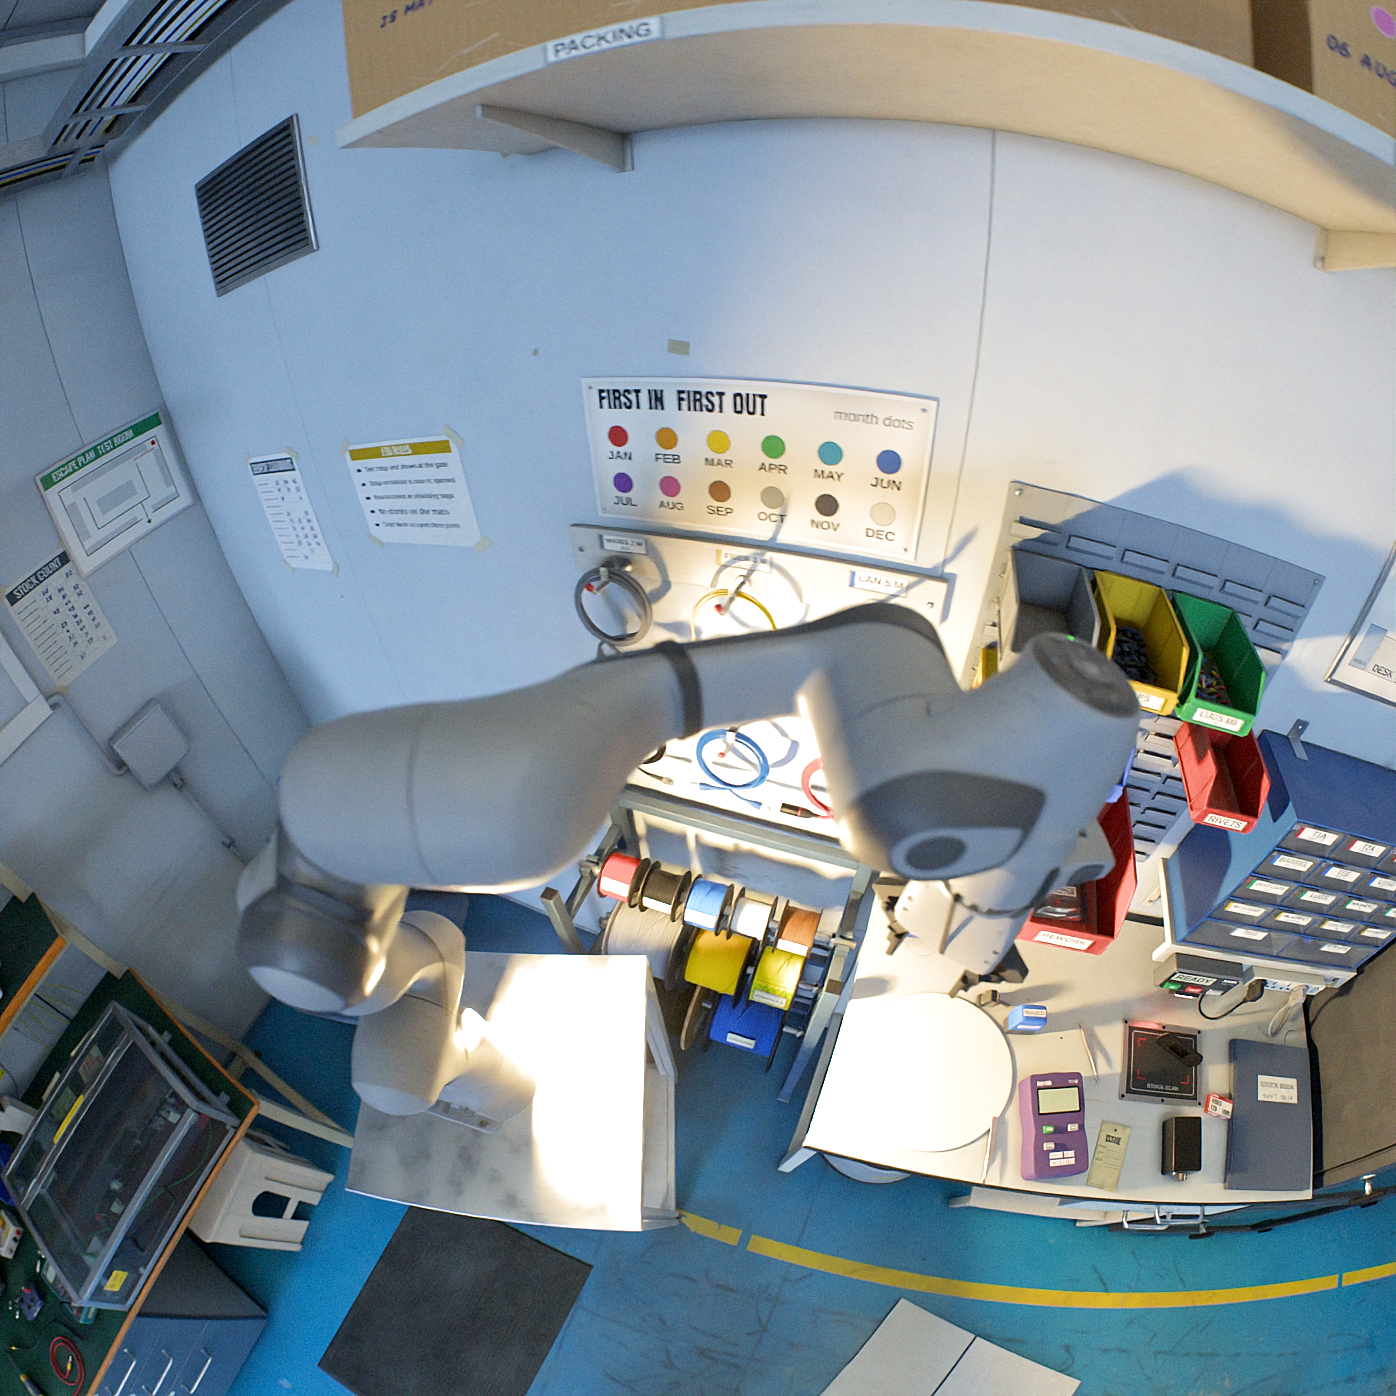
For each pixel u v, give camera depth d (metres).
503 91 0.286
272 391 0.912
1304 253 0.277
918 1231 1.189
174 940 1.360
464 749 0.285
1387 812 0.485
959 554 0.698
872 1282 1.097
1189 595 0.579
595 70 0.270
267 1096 1.475
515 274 0.643
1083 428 0.532
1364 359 0.302
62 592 0.927
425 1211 1.265
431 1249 1.179
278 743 1.696
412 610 1.188
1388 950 0.544
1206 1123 0.629
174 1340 0.567
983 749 0.270
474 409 0.810
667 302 0.617
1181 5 0.097
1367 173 0.108
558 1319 1.052
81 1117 0.680
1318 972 0.633
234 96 0.475
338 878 0.311
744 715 0.389
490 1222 1.259
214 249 0.700
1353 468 0.380
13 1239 0.449
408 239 0.638
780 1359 0.955
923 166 0.414
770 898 1.400
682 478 0.772
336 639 1.391
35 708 0.896
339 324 0.769
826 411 0.641
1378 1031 0.496
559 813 0.296
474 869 0.289
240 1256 1.040
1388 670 0.470
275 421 0.963
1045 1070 0.777
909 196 0.443
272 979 0.297
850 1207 1.271
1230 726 0.504
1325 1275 0.616
